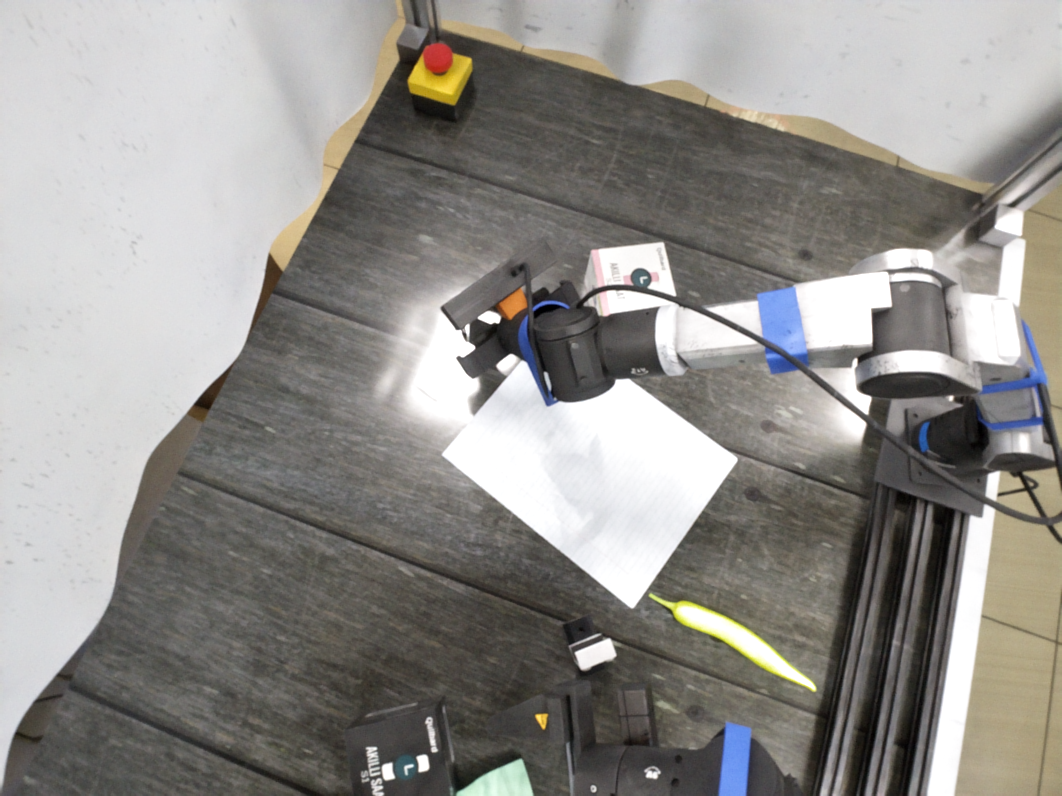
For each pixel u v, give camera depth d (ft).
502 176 2.810
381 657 2.196
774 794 1.275
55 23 1.404
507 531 2.336
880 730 2.084
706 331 1.564
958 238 2.753
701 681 2.187
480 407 2.480
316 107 2.666
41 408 1.811
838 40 2.501
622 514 2.359
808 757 2.116
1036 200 2.593
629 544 2.325
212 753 2.092
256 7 2.057
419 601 2.255
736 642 2.149
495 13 2.987
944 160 2.788
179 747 2.095
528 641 2.220
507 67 3.001
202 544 2.303
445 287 2.637
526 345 1.890
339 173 2.803
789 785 1.322
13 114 1.346
